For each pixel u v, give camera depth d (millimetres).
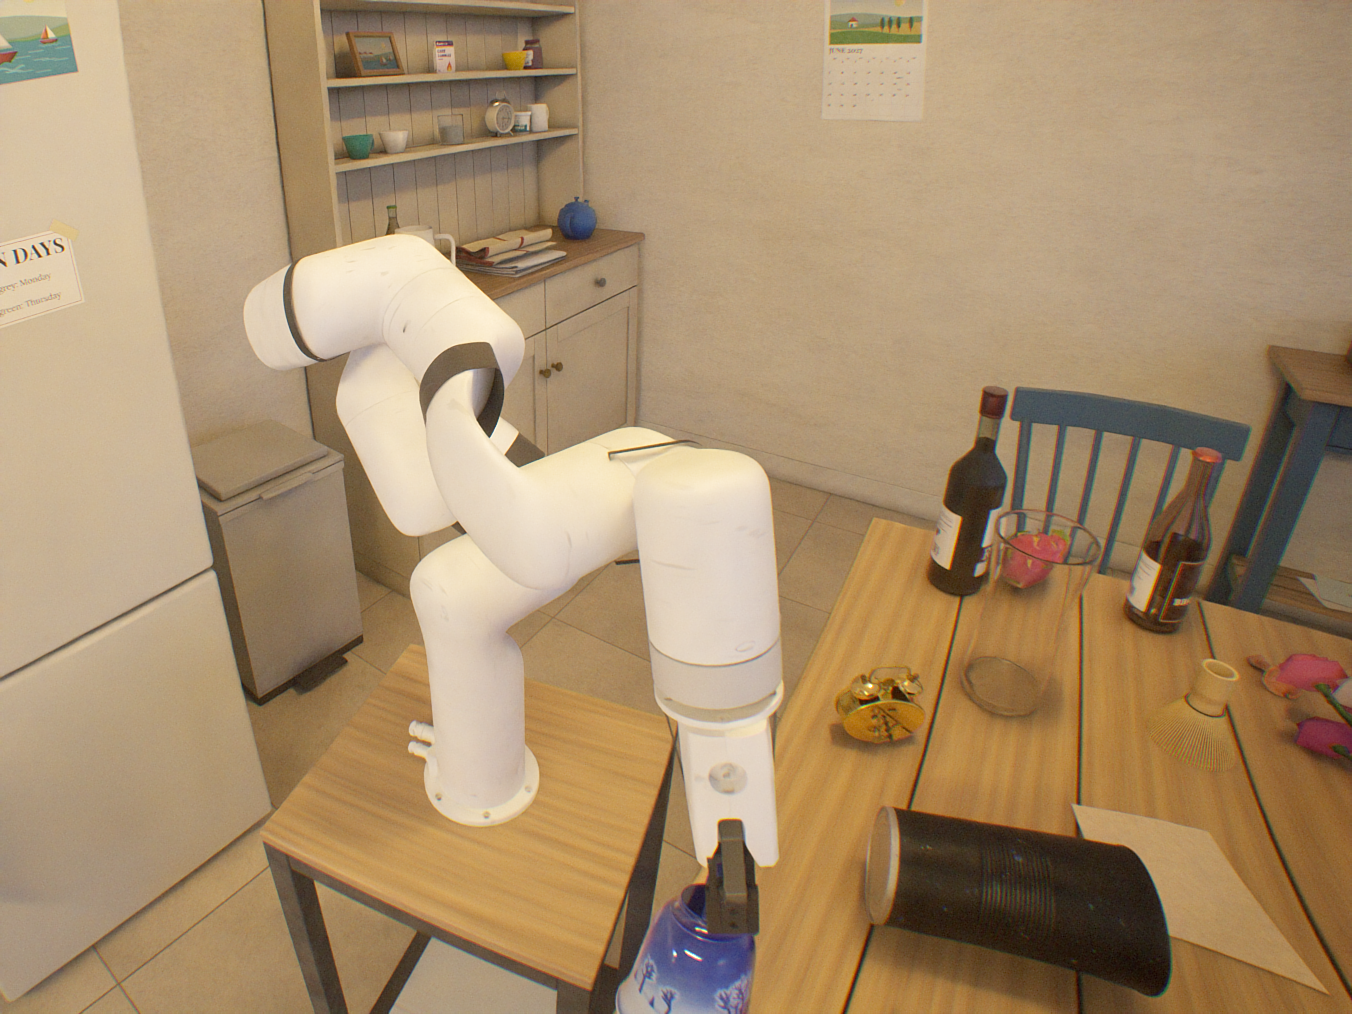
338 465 1823
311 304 562
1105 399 1199
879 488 2379
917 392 2232
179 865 1288
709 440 2791
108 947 1196
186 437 1178
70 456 1036
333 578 1885
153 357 1112
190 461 1190
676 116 2547
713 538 368
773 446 2630
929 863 507
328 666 1869
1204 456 734
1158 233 1665
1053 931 456
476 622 637
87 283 1016
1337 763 604
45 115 932
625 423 2862
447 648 658
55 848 1089
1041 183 1841
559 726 834
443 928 626
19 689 1019
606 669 1840
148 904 1284
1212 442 1081
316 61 1808
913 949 516
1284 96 1409
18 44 888
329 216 1936
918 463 2282
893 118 2067
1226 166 1521
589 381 2603
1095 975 454
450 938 627
